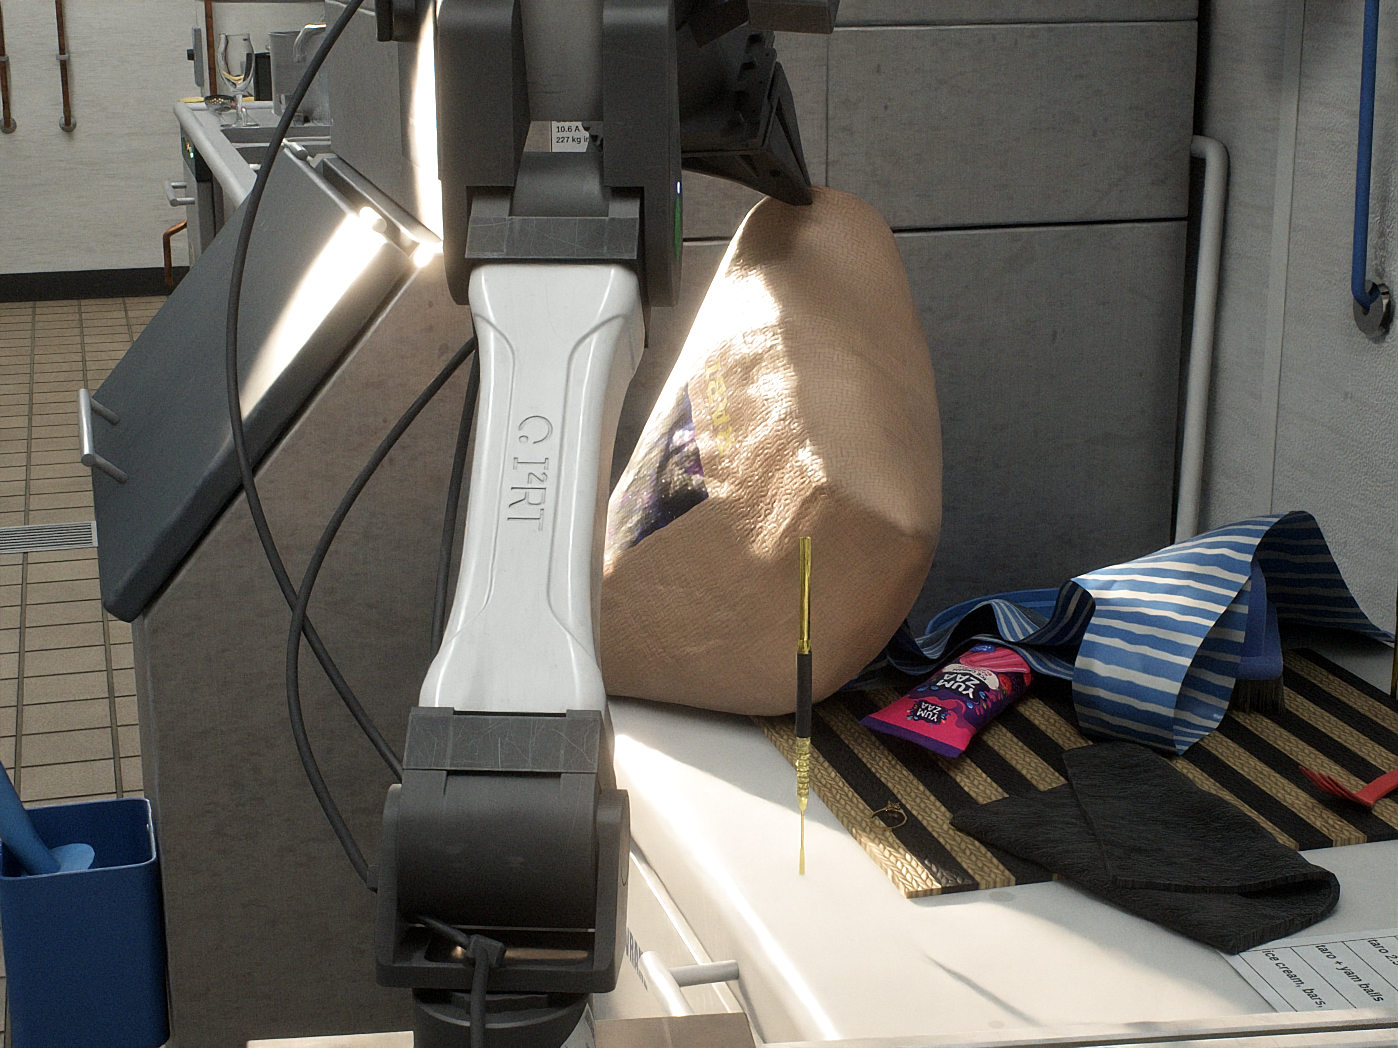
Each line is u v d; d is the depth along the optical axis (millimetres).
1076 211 1809
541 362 847
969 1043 886
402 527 1725
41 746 3673
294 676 852
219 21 6445
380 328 1681
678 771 1252
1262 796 1203
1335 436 1678
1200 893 1074
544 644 789
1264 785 1218
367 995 1817
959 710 1259
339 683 856
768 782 1236
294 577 1712
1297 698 1354
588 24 889
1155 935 1049
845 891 1097
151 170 7958
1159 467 1889
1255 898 1078
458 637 792
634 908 1305
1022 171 1788
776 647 1247
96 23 7783
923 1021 968
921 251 1782
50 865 1827
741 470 1238
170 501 1709
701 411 1275
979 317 1810
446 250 886
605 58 865
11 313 7710
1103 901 1085
